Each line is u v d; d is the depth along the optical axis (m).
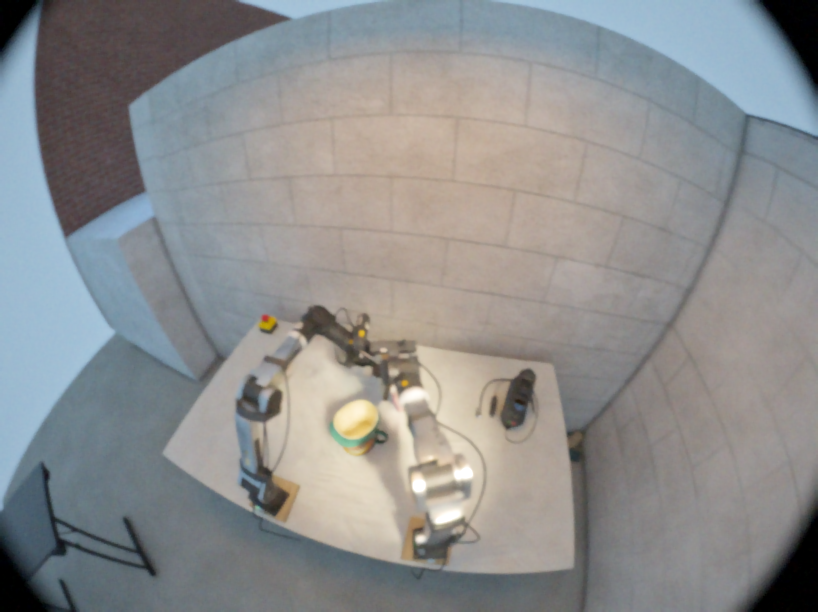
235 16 2.227
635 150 0.541
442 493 0.351
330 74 0.642
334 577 0.847
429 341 1.219
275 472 0.695
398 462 0.752
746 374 0.352
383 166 0.803
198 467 0.653
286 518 0.575
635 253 0.726
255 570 0.802
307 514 0.601
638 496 0.695
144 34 1.156
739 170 0.360
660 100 0.410
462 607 0.716
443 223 0.874
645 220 0.649
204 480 0.623
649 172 0.558
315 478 0.695
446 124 0.680
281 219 1.012
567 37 0.417
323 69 0.633
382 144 0.759
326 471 0.717
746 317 0.389
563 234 0.780
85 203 1.447
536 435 0.799
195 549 0.794
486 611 0.680
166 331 1.411
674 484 0.524
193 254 1.283
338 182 0.869
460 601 0.744
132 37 1.036
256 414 0.486
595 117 0.535
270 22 2.940
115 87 1.235
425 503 0.343
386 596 0.782
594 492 1.033
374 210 0.904
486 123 0.649
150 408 1.457
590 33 0.381
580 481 1.179
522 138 0.646
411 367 0.557
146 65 1.460
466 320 1.096
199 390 1.671
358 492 0.670
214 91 0.705
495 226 0.834
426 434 0.415
